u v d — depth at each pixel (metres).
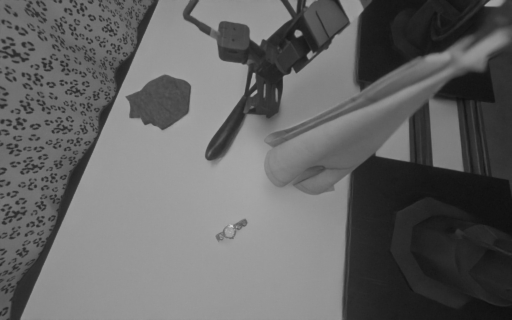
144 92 0.387
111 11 0.404
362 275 0.322
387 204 0.354
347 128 0.143
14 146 0.294
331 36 0.195
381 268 0.325
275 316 0.336
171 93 0.397
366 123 0.132
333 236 0.372
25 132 0.300
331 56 0.487
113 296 0.342
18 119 0.287
